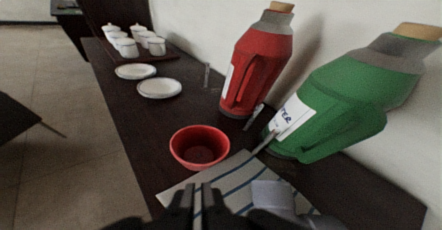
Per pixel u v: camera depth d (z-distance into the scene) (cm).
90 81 182.2
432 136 27.3
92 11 91.1
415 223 28.2
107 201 88.0
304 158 26.4
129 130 37.7
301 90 24.7
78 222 79.2
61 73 188.7
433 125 26.6
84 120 133.6
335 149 20.5
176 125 40.8
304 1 33.3
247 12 45.7
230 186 29.6
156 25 108.4
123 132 37.0
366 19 27.3
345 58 19.4
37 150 107.2
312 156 24.5
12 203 82.2
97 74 56.7
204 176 30.6
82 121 132.5
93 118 136.7
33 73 181.7
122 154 112.3
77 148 111.9
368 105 17.9
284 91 47.8
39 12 313.4
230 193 28.6
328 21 31.6
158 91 50.0
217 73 69.3
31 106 139.5
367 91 17.6
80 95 159.7
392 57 16.3
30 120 89.8
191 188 9.8
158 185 28.3
